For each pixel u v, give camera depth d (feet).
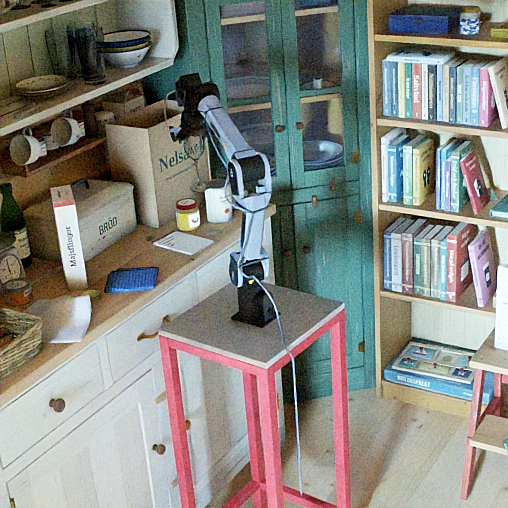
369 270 11.125
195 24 9.548
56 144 8.855
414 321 11.933
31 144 8.071
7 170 8.578
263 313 7.871
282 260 10.817
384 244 10.750
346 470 8.823
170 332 7.907
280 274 10.898
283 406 11.569
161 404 8.586
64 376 7.387
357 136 10.428
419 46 10.460
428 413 11.197
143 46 9.073
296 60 9.931
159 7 9.241
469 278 10.842
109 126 9.125
